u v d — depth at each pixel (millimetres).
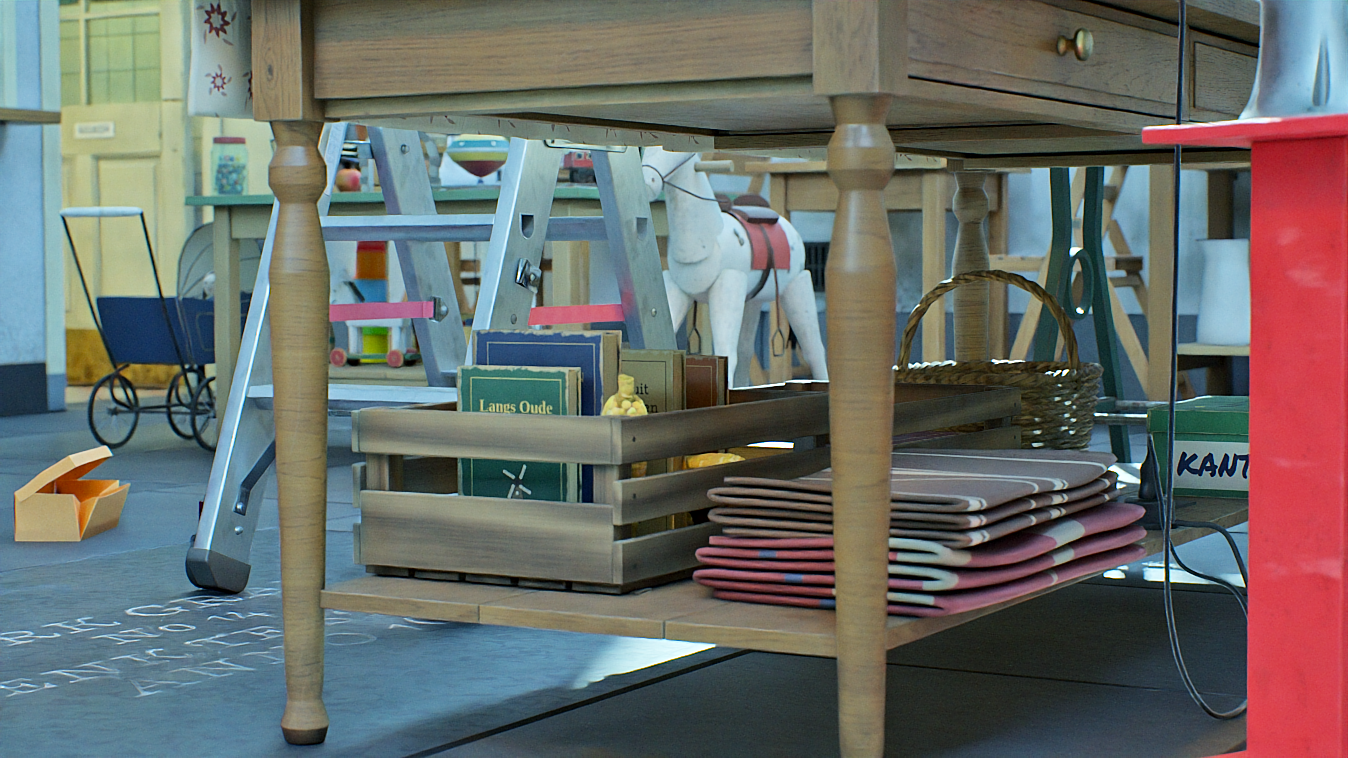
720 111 2469
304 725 2195
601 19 1998
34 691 2485
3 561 3570
